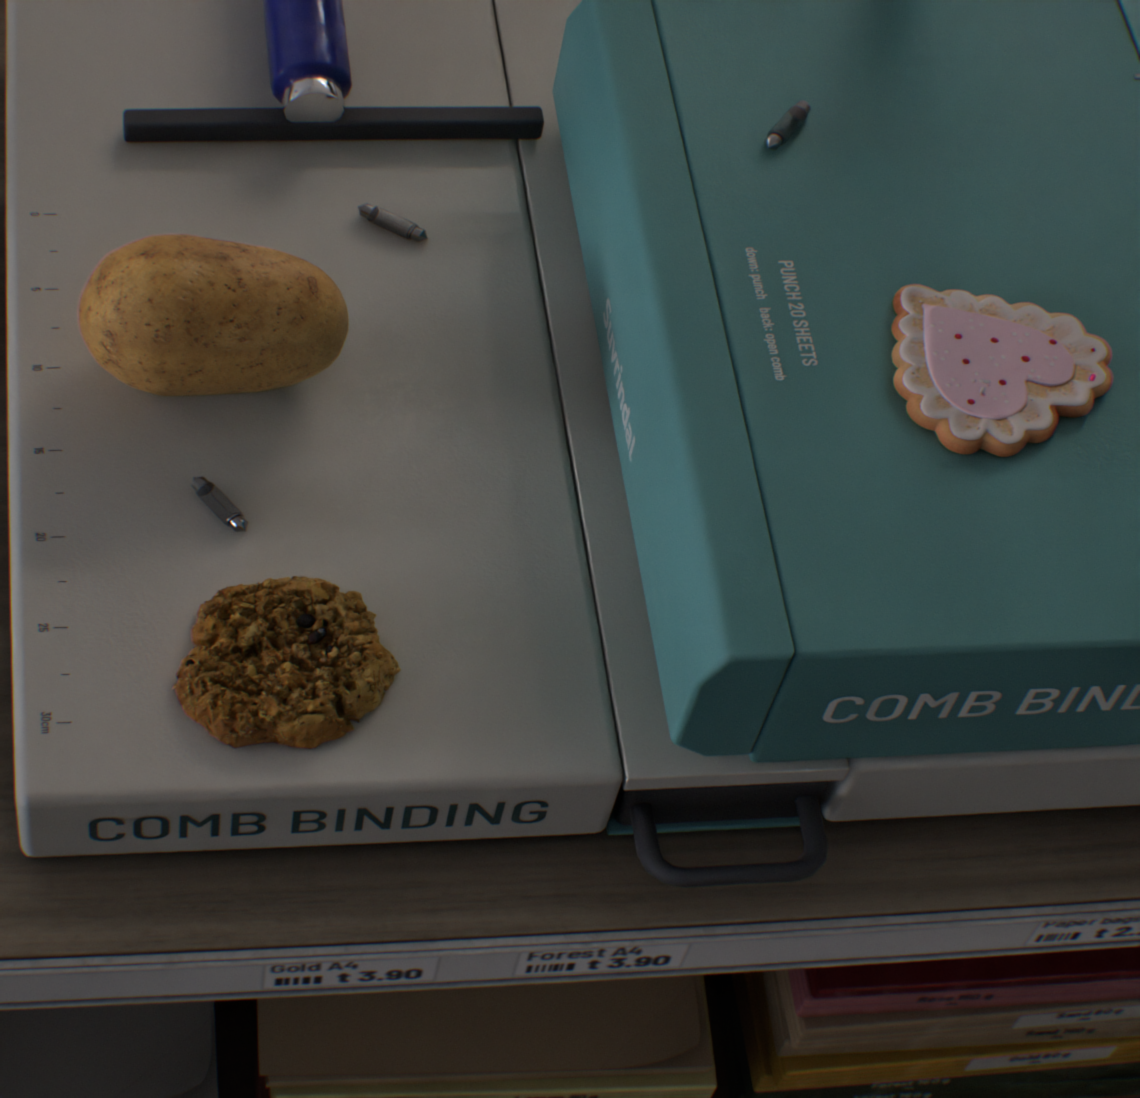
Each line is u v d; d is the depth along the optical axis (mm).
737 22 1150
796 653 960
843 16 1161
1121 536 1008
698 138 1105
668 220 1076
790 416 1023
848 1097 1427
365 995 1323
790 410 1025
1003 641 972
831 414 1026
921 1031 1316
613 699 1043
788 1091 1397
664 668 1018
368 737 1019
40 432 1086
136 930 1026
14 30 1220
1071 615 983
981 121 1132
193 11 1240
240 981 1045
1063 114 1141
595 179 1116
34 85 1200
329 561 1065
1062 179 1117
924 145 1119
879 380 1039
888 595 979
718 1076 1474
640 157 1095
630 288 1069
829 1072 1344
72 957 1018
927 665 975
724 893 1066
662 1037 1325
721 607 967
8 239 1147
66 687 1016
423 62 1237
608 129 1112
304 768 1008
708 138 1106
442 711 1030
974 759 1047
